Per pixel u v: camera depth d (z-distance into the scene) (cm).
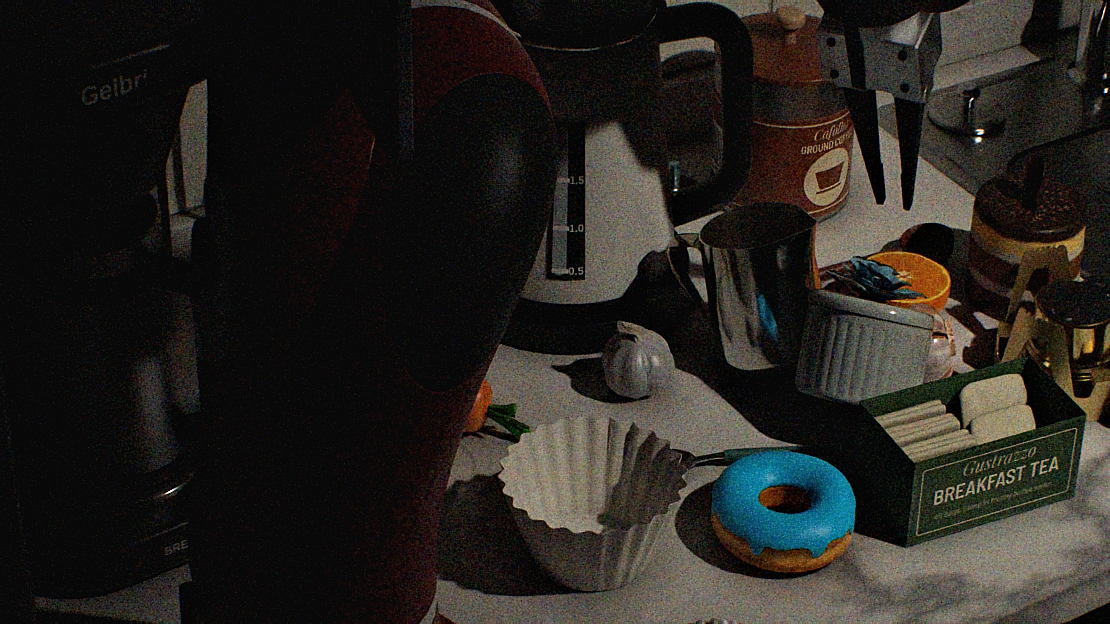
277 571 123.2
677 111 194.1
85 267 141.8
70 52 131.3
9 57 130.7
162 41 132.9
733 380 168.5
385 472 120.0
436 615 132.8
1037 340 163.5
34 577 146.9
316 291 117.4
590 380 168.0
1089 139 199.8
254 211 114.9
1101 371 165.1
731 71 170.1
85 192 138.0
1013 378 159.9
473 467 159.5
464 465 159.6
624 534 144.9
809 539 149.4
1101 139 200.6
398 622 127.6
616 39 161.9
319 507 120.7
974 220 174.8
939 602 149.6
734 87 170.7
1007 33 210.7
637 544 146.7
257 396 119.7
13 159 137.0
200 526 126.3
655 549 149.9
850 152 185.8
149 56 132.5
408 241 116.0
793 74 178.9
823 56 157.3
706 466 160.3
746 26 184.9
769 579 151.0
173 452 149.9
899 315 158.2
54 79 129.4
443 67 118.6
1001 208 173.4
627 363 163.7
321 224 115.7
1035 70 207.8
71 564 145.3
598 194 166.1
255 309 117.4
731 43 168.7
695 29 167.5
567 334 169.4
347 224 116.7
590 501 155.4
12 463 100.1
